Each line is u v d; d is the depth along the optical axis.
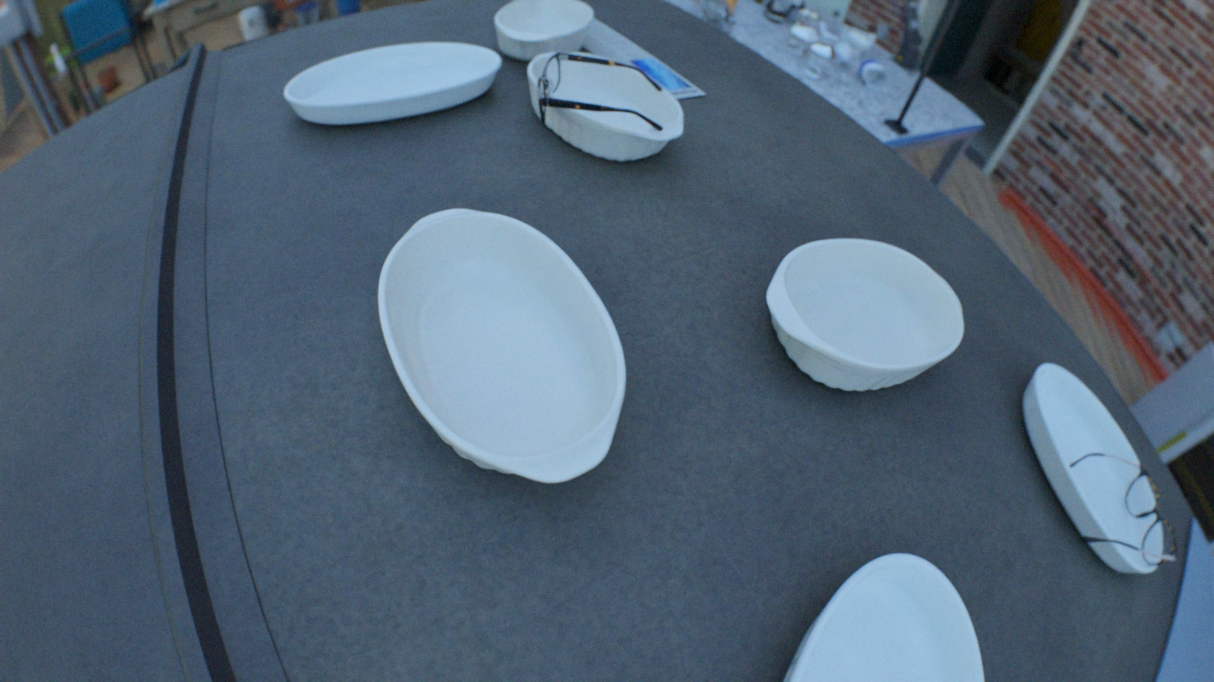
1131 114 1.682
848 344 0.447
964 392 0.445
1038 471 0.397
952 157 1.493
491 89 0.651
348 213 0.470
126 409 0.310
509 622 0.281
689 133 0.645
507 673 0.261
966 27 2.992
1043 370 0.431
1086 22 1.681
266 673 0.225
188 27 1.521
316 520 0.297
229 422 0.324
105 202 0.453
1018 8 3.623
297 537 0.287
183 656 0.197
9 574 0.200
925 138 1.194
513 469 0.284
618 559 0.315
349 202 0.480
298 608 0.260
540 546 0.313
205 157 0.503
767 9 1.532
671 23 0.949
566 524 0.325
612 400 0.320
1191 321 1.674
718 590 0.308
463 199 0.501
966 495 0.371
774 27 1.478
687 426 0.381
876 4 2.965
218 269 0.407
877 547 0.336
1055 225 2.470
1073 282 2.273
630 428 0.374
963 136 1.371
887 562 0.286
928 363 0.380
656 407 0.388
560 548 0.314
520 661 0.267
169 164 0.447
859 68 1.294
